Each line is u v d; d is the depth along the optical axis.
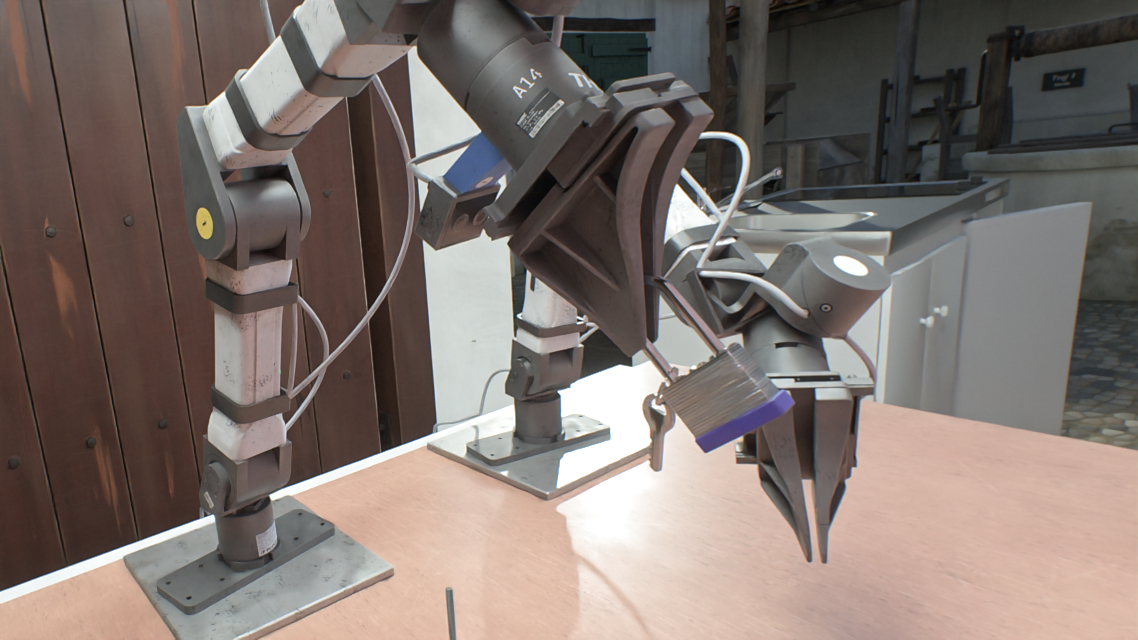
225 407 0.663
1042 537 0.663
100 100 1.238
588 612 0.625
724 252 0.662
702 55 7.775
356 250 1.517
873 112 8.091
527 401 0.938
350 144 1.472
